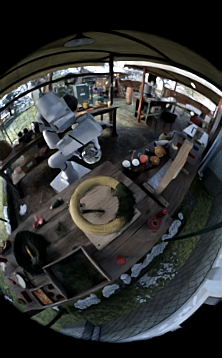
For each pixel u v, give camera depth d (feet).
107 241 1.660
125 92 16.973
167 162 3.134
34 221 1.768
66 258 1.445
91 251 1.580
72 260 1.414
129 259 1.512
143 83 5.643
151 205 2.069
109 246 1.645
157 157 3.020
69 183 3.258
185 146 1.167
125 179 2.393
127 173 2.899
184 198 4.340
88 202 2.042
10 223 3.283
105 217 1.895
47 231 1.697
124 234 1.767
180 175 2.937
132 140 7.628
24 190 5.125
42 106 0.675
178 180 2.828
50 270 1.210
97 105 5.568
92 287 1.133
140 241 1.692
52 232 1.701
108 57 2.653
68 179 3.115
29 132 3.566
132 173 2.903
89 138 1.058
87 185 1.676
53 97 0.682
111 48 1.382
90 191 2.216
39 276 1.129
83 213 1.920
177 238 2.491
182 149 1.239
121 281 2.570
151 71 5.657
